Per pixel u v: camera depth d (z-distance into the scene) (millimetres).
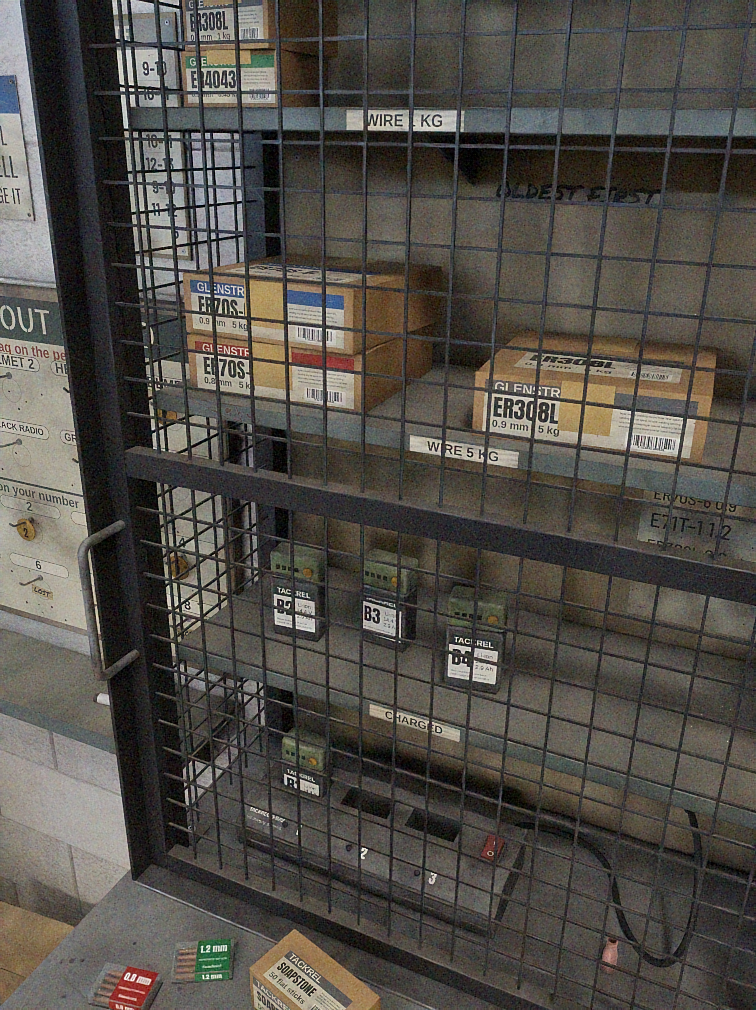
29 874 2013
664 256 963
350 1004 938
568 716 974
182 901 1129
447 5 966
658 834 1232
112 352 895
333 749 976
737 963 1063
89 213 845
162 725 1097
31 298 1350
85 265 870
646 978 902
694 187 926
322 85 712
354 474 1236
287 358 818
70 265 860
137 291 920
